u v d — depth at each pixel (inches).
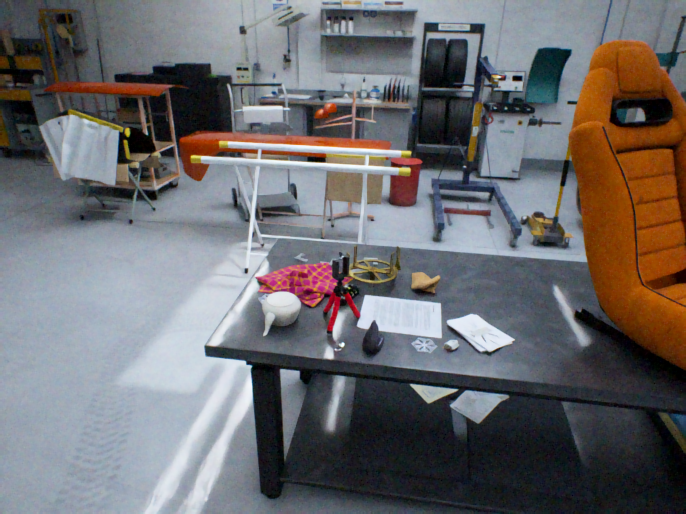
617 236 53.71
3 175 221.10
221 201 194.10
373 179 142.13
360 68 247.37
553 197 210.38
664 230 59.29
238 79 243.18
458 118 227.80
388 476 67.46
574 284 71.22
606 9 220.71
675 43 212.93
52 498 68.86
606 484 67.11
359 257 78.17
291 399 88.94
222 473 73.53
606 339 58.08
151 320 112.29
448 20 232.23
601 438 74.95
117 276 132.15
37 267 135.98
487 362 53.33
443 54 217.49
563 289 69.68
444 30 233.72
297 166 118.35
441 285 69.90
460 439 74.07
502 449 72.26
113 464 74.56
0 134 243.74
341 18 233.64
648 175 58.78
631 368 52.97
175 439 79.47
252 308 62.70
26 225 165.07
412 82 247.25
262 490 68.67
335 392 83.22
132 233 160.79
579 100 56.61
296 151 137.33
